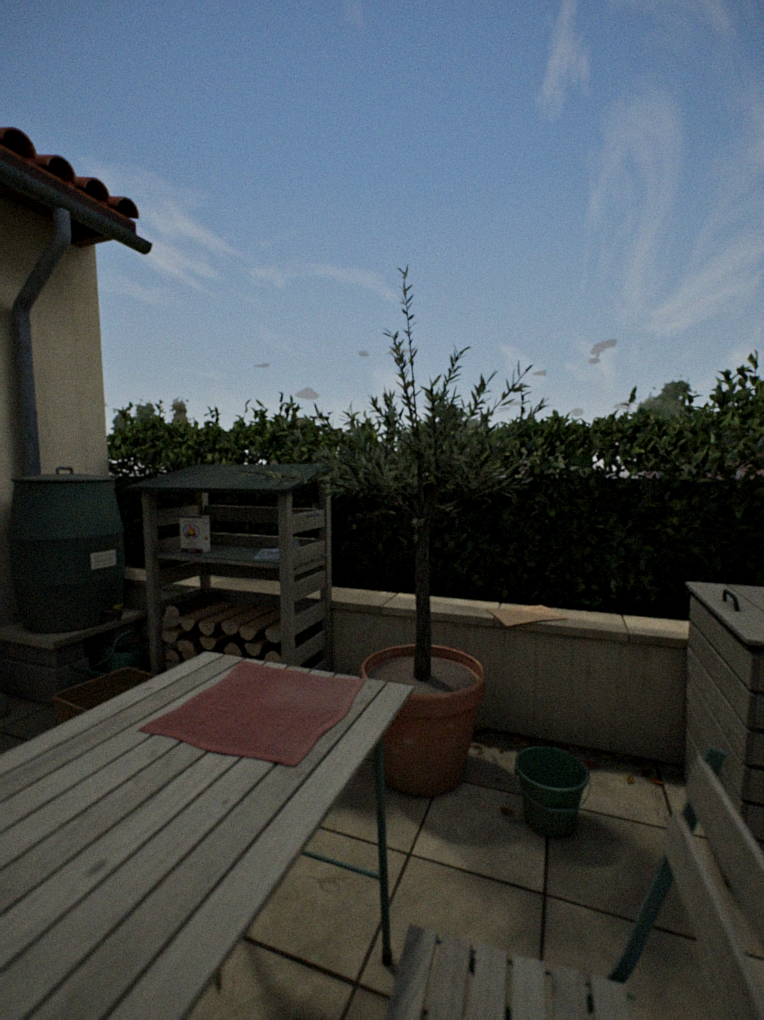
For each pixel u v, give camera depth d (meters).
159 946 0.496
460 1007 0.667
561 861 1.477
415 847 1.532
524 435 2.514
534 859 1.486
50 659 2.449
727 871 0.532
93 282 3.188
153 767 0.794
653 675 1.964
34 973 0.469
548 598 2.623
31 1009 0.439
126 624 2.817
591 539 2.377
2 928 0.515
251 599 2.592
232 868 0.601
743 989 0.454
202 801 0.712
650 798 1.763
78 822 0.670
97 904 0.544
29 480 2.395
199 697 1.034
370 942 1.226
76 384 3.103
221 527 3.366
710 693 1.574
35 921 0.523
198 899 0.550
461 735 1.746
